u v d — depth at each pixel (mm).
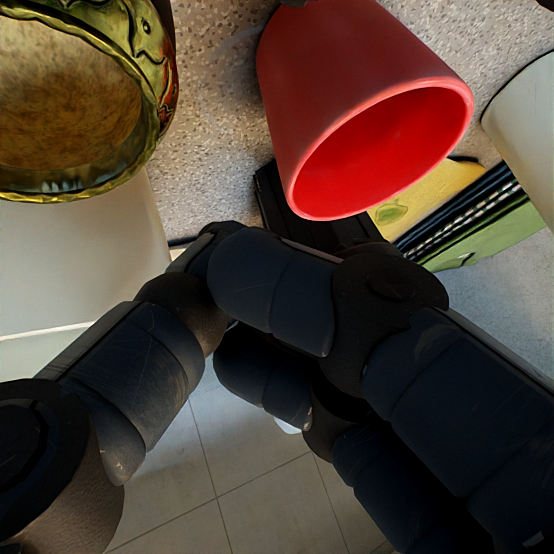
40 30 136
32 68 138
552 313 749
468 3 243
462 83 161
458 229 586
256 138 293
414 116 223
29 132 130
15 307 179
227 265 56
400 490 53
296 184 228
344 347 51
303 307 52
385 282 50
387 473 55
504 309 824
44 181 115
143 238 229
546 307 757
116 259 215
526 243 771
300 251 56
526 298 785
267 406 70
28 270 190
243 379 70
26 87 137
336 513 656
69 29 73
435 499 51
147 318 56
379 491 55
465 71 305
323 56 169
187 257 72
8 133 125
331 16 176
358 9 176
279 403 68
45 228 203
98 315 196
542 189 333
